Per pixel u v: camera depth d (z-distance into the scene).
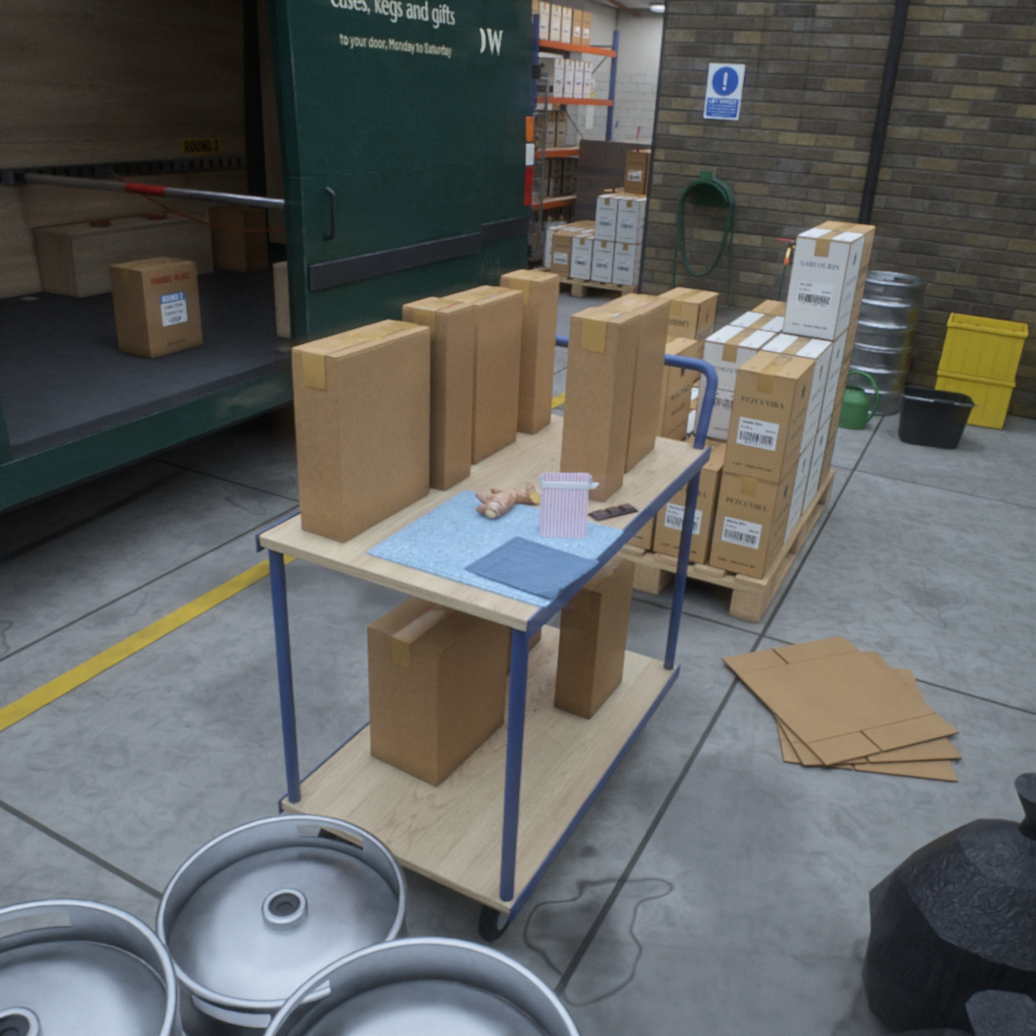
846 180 5.247
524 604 1.460
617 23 11.253
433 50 3.644
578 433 1.809
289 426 4.519
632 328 1.751
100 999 1.125
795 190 5.397
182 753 2.299
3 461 2.525
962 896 1.494
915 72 4.894
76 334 3.816
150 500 3.659
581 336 1.732
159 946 1.160
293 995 1.108
